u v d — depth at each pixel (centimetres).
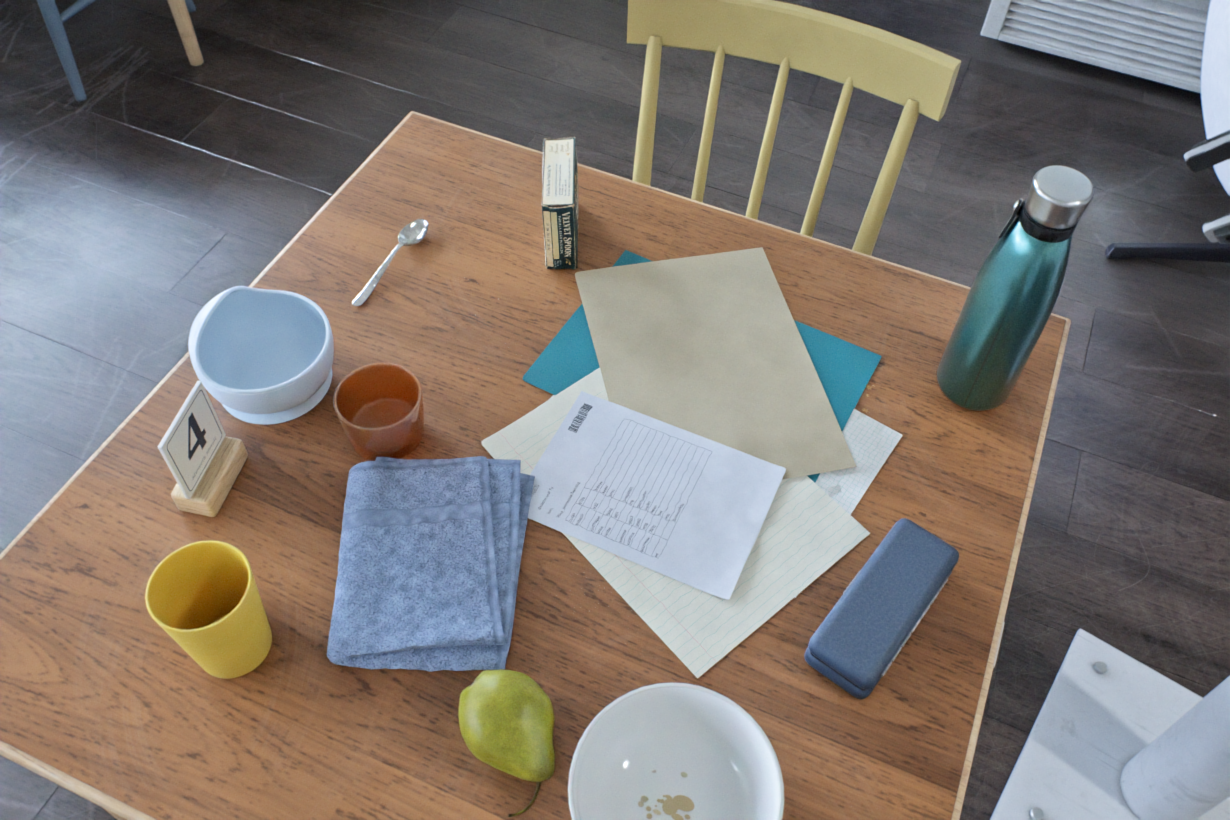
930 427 100.0
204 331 97.0
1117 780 153.5
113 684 81.3
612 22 270.3
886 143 244.5
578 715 81.3
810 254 113.9
